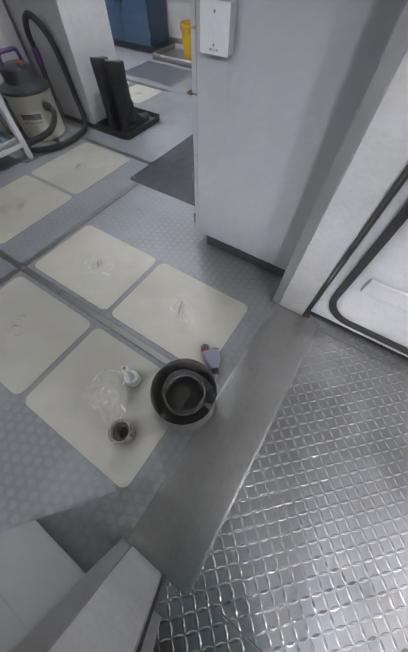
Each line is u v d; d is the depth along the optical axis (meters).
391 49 0.398
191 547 0.643
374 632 0.571
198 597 0.599
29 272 1.118
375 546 0.647
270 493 0.704
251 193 0.873
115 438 0.726
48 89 1.581
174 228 1.273
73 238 1.231
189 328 0.973
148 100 2.085
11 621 0.403
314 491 0.707
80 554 0.638
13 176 1.509
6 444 0.766
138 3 2.416
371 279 0.744
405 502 0.695
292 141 0.686
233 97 0.687
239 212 0.962
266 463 0.742
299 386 0.860
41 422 0.799
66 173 1.523
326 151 0.660
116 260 1.156
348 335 0.961
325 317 0.982
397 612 0.587
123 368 0.770
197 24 0.613
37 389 0.851
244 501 0.695
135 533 0.657
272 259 1.046
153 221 1.300
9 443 0.768
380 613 0.586
